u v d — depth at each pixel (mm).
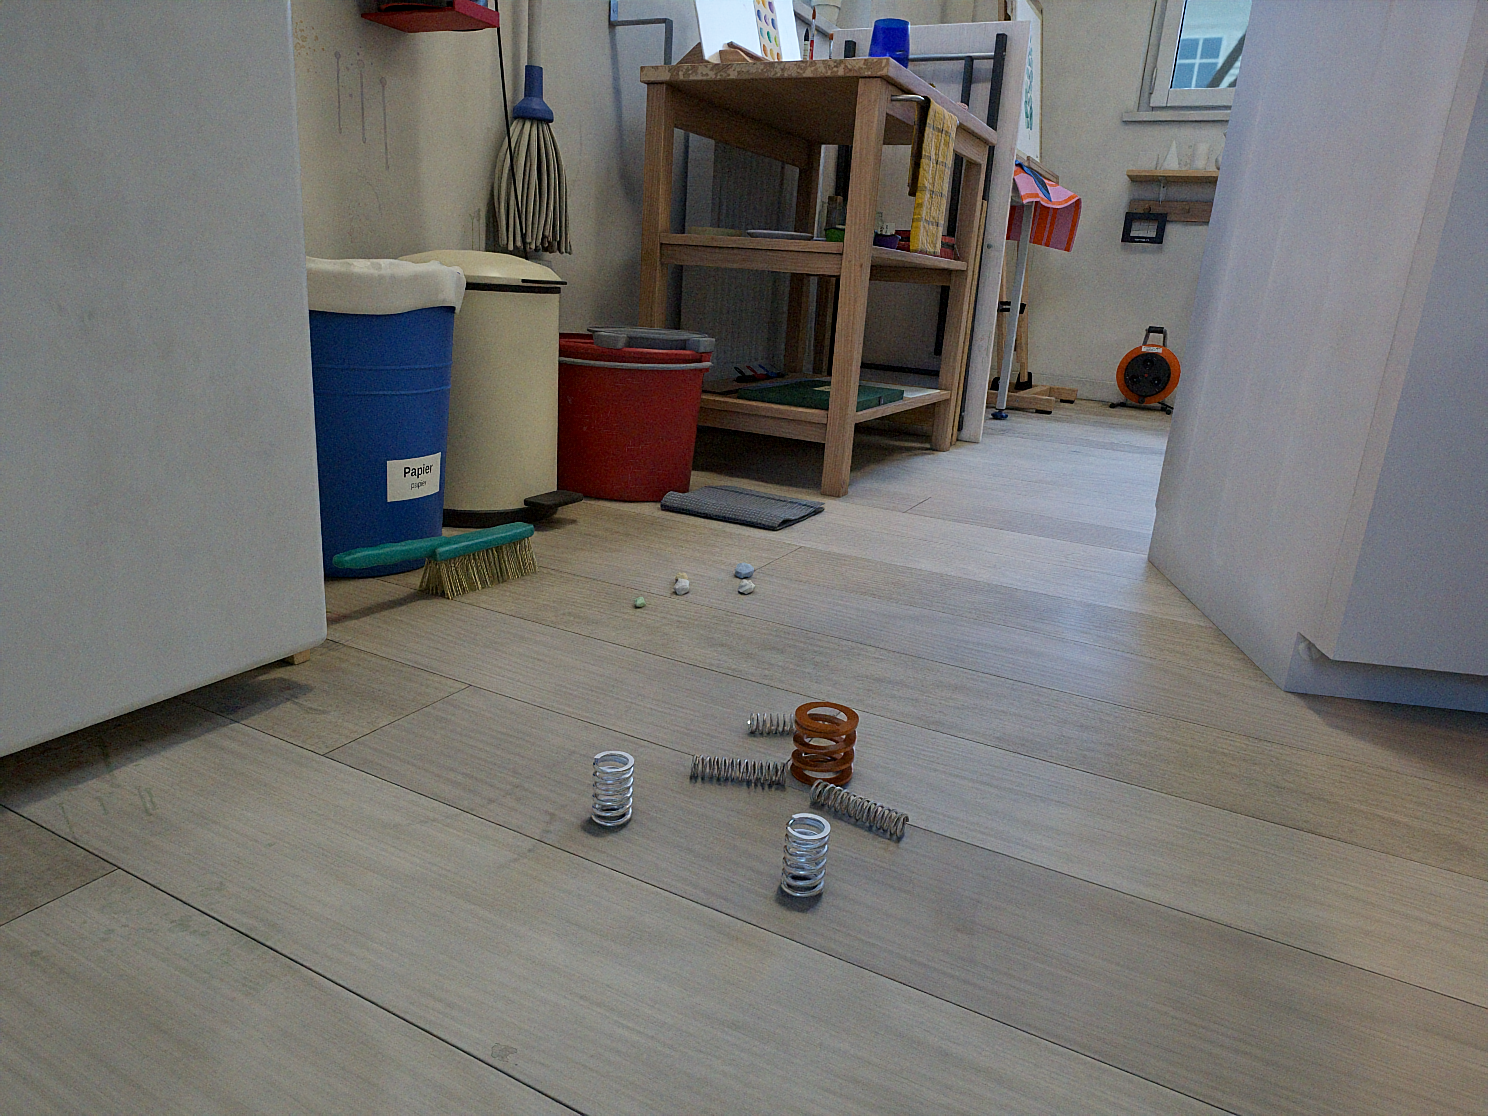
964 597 1250
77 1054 460
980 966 565
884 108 1621
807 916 598
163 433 684
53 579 637
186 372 691
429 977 525
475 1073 465
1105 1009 537
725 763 758
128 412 660
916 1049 499
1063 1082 485
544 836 662
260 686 856
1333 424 962
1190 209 3605
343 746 763
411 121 1501
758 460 2096
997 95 2274
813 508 1629
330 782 710
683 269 2220
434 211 1576
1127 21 3583
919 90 1709
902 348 2586
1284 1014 543
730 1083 470
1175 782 801
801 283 2458
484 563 1177
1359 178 965
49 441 619
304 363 776
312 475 803
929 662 1022
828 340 2604
